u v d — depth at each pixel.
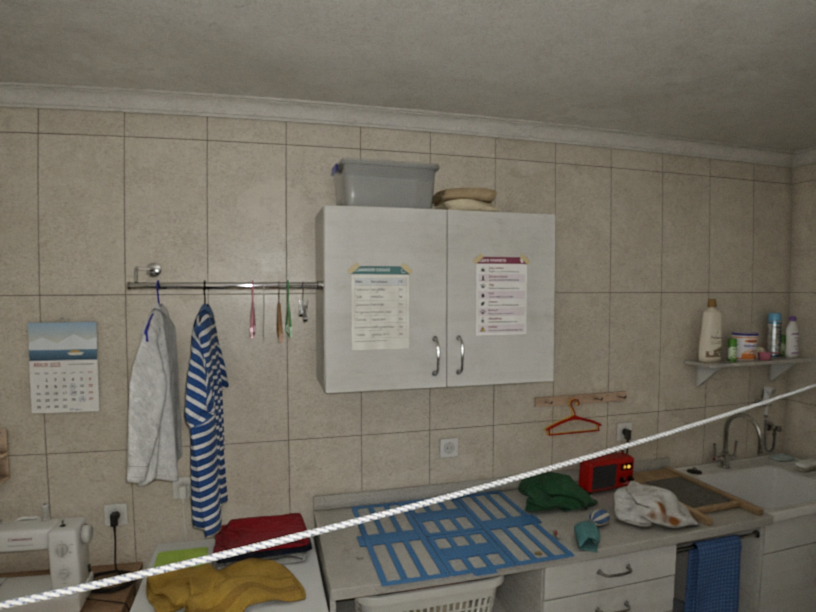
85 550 1.749
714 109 2.110
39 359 1.899
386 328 1.898
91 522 1.977
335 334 1.852
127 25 1.420
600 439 2.551
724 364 2.520
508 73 1.791
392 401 2.270
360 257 1.864
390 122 2.202
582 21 1.418
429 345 1.944
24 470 1.908
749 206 2.738
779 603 2.155
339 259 1.845
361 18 1.414
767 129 2.357
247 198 2.082
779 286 2.817
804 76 1.733
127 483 2.007
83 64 1.666
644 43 1.540
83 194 1.926
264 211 2.101
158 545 1.959
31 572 1.904
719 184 2.680
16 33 1.431
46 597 0.429
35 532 1.654
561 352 2.474
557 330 2.463
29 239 1.884
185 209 2.023
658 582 1.973
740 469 2.637
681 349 2.656
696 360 2.641
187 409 1.570
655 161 2.569
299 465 2.178
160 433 1.659
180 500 2.061
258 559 1.807
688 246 2.641
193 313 2.047
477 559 1.788
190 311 2.044
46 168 1.888
